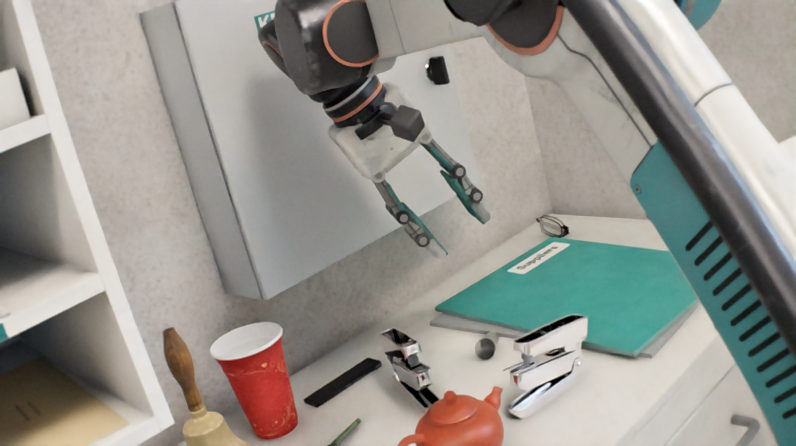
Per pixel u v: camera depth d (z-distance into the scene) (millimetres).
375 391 926
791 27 951
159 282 907
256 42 872
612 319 913
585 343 884
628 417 746
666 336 855
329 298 1067
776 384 293
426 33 600
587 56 339
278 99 895
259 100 879
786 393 289
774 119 1018
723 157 230
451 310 1052
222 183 871
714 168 228
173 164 911
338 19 678
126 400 591
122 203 872
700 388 820
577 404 793
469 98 1219
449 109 1069
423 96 1037
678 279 961
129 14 862
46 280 544
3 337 482
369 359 989
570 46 339
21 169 573
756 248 219
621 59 246
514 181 1296
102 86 848
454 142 1078
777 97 1003
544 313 974
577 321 826
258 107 879
